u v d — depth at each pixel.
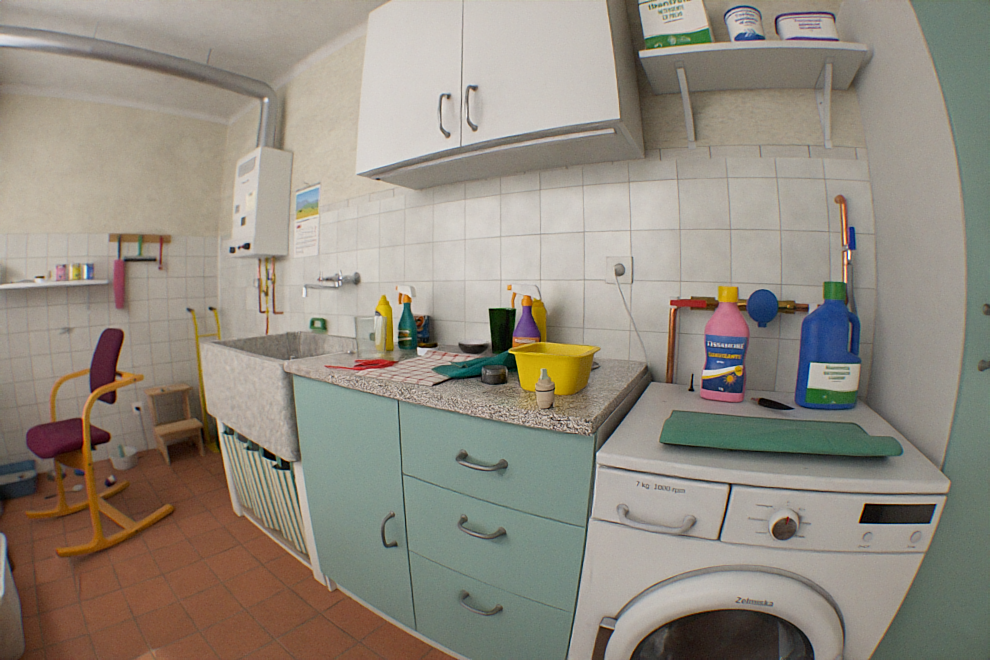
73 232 1.710
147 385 2.231
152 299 2.260
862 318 0.785
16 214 1.332
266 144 2.013
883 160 0.632
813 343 0.697
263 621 1.015
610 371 1.021
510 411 0.722
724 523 0.491
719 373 0.827
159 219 2.251
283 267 2.152
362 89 1.279
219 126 2.542
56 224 1.596
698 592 0.474
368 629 1.068
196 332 2.400
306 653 0.916
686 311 1.074
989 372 0.308
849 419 0.601
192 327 2.540
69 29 0.965
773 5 0.789
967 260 0.337
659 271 1.109
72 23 0.939
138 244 2.134
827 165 0.801
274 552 1.425
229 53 1.723
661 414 0.770
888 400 0.644
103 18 1.029
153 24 1.245
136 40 1.310
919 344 0.515
